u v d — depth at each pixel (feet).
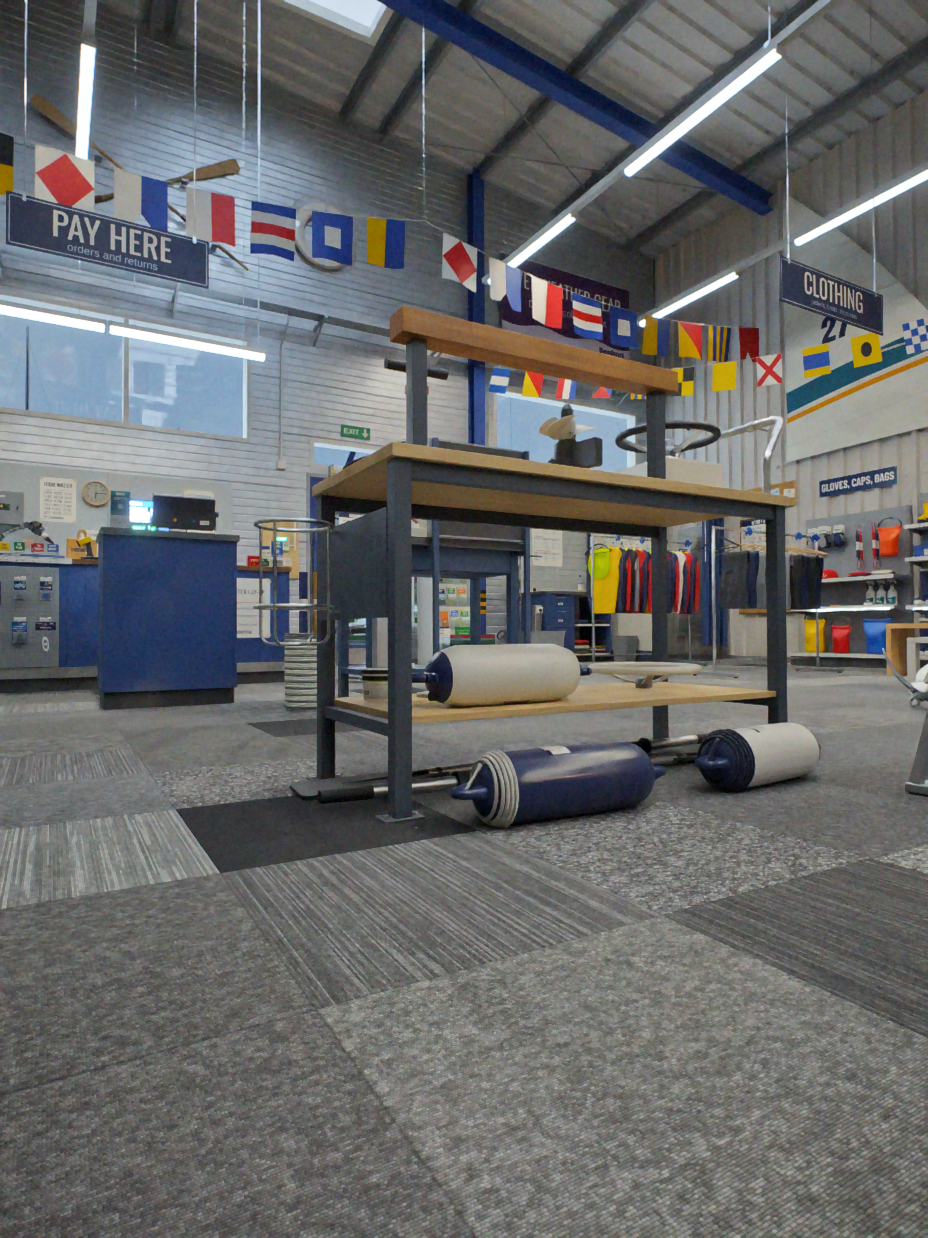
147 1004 2.542
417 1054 2.235
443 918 3.294
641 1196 1.670
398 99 26.672
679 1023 2.405
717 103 17.765
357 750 7.977
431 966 2.822
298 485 26.510
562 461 6.594
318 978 2.728
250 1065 2.182
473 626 14.737
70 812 5.271
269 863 4.088
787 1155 1.798
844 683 17.660
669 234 33.638
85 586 16.659
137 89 24.049
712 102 17.795
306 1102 2.009
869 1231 1.570
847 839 4.509
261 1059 2.212
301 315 25.795
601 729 9.594
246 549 25.532
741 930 3.148
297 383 26.566
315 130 27.099
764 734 5.973
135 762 7.296
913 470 24.784
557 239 32.686
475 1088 2.067
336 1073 2.140
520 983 2.683
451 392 29.792
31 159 22.489
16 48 22.347
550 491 5.721
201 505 13.444
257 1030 2.373
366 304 27.988
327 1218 1.611
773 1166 1.762
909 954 2.908
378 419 28.145
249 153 25.856
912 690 11.963
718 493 6.594
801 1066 2.165
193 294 24.158
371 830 4.759
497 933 3.128
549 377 32.310
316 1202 1.656
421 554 12.641
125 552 12.463
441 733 9.281
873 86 24.245
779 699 7.012
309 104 27.002
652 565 8.494
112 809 5.355
